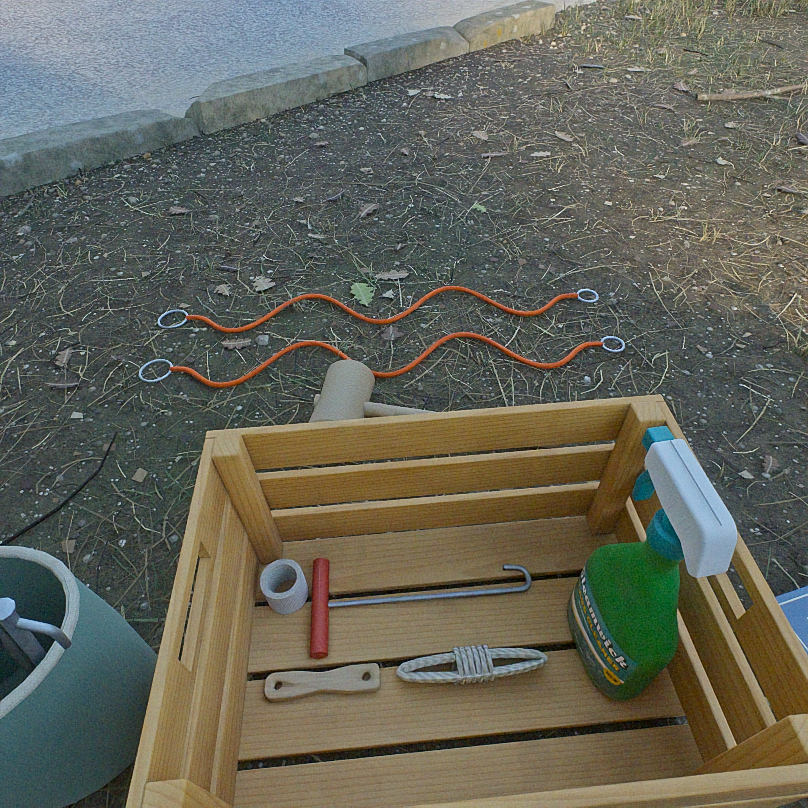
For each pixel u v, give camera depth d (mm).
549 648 564
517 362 855
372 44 1835
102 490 713
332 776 479
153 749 327
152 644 577
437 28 1981
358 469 548
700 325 909
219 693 449
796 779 308
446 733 499
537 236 1114
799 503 672
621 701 513
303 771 482
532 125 1491
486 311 950
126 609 604
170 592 612
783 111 1530
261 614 579
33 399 831
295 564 576
